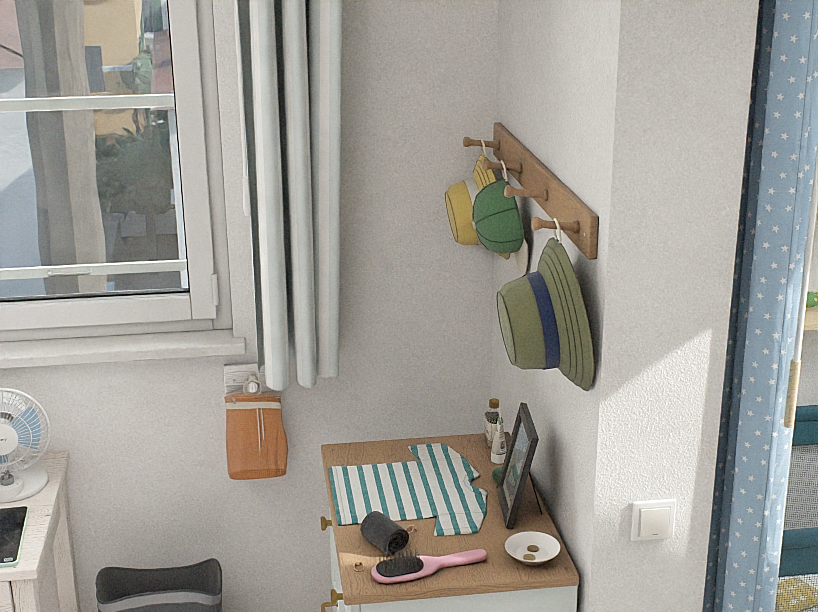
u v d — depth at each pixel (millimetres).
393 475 2633
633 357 2105
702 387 2145
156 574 3095
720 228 2042
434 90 2823
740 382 2207
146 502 3091
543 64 2390
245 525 3154
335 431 3096
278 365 2799
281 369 2803
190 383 2994
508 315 2127
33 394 2946
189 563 3171
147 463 3053
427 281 2987
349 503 2518
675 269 2057
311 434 3089
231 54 2729
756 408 2143
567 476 2381
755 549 2232
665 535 2221
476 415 3137
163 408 3007
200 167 2842
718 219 2036
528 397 2689
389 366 3053
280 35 2727
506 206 2518
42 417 2785
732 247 2057
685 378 2134
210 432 3048
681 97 1952
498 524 2441
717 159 1998
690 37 1919
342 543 2378
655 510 2206
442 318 3028
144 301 2938
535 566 2295
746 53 1941
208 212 2883
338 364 2890
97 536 3105
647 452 2176
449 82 2821
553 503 2510
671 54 1924
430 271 2979
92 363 2890
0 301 2925
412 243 2947
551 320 2110
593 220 2064
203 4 2736
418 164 2880
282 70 2753
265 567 3207
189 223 2886
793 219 2016
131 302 2934
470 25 2782
